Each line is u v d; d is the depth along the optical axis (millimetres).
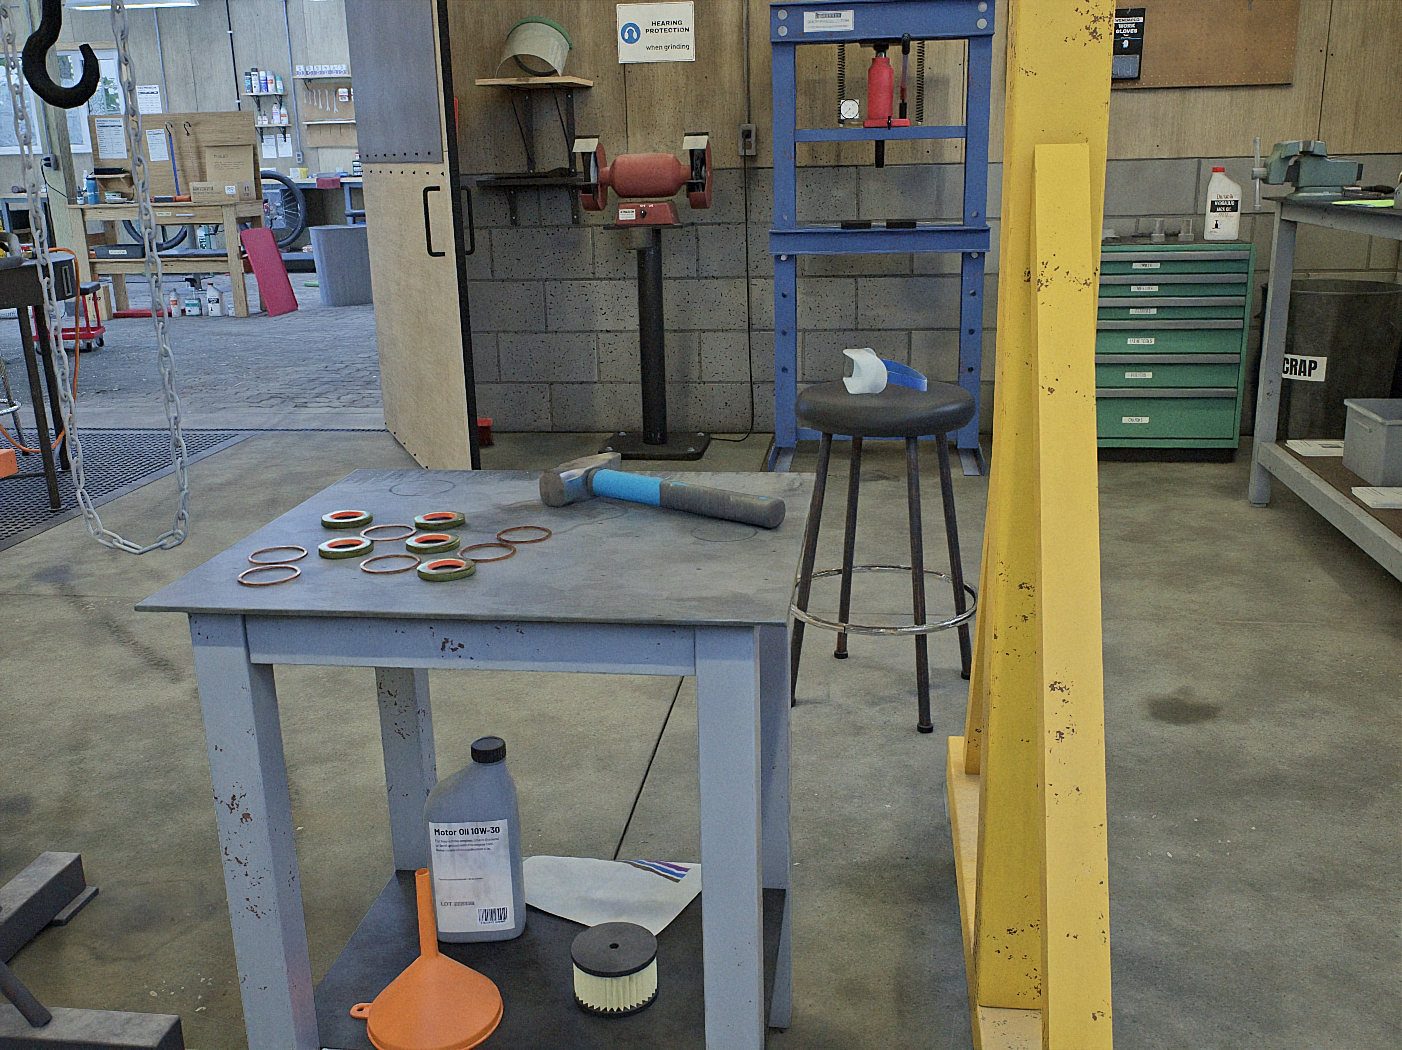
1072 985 946
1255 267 4682
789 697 1542
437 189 3642
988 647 1282
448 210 3586
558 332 5083
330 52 12788
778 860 1575
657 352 4708
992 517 1257
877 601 3176
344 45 12752
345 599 1118
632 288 4995
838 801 2208
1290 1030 1615
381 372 5098
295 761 2403
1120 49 4488
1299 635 2894
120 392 6361
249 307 9955
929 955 1782
